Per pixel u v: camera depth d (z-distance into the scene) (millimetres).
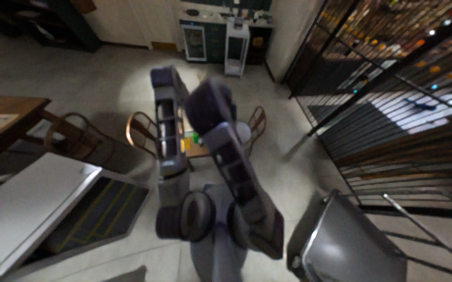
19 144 1782
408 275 1479
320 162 2066
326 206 1452
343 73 2529
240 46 3078
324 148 2229
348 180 1953
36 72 2477
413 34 2741
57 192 821
